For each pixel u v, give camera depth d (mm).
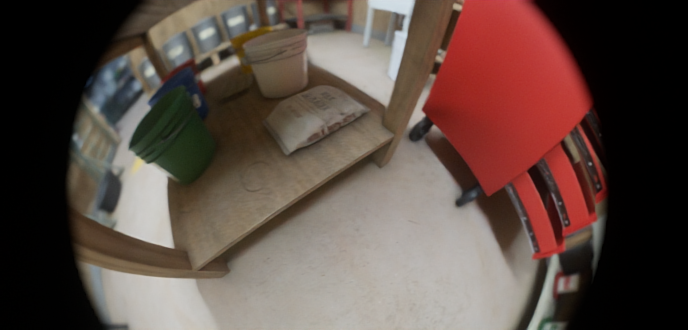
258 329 377
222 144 453
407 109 381
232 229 338
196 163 363
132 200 534
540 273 370
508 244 495
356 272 486
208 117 527
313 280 471
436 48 222
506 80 211
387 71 1082
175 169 308
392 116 433
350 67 1077
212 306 388
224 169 411
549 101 108
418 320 400
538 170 434
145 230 469
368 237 537
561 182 143
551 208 296
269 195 380
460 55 303
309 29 1620
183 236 316
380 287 463
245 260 484
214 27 912
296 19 1380
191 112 277
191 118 291
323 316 418
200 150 362
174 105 218
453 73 371
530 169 427
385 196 603
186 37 769
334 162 424
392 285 464
